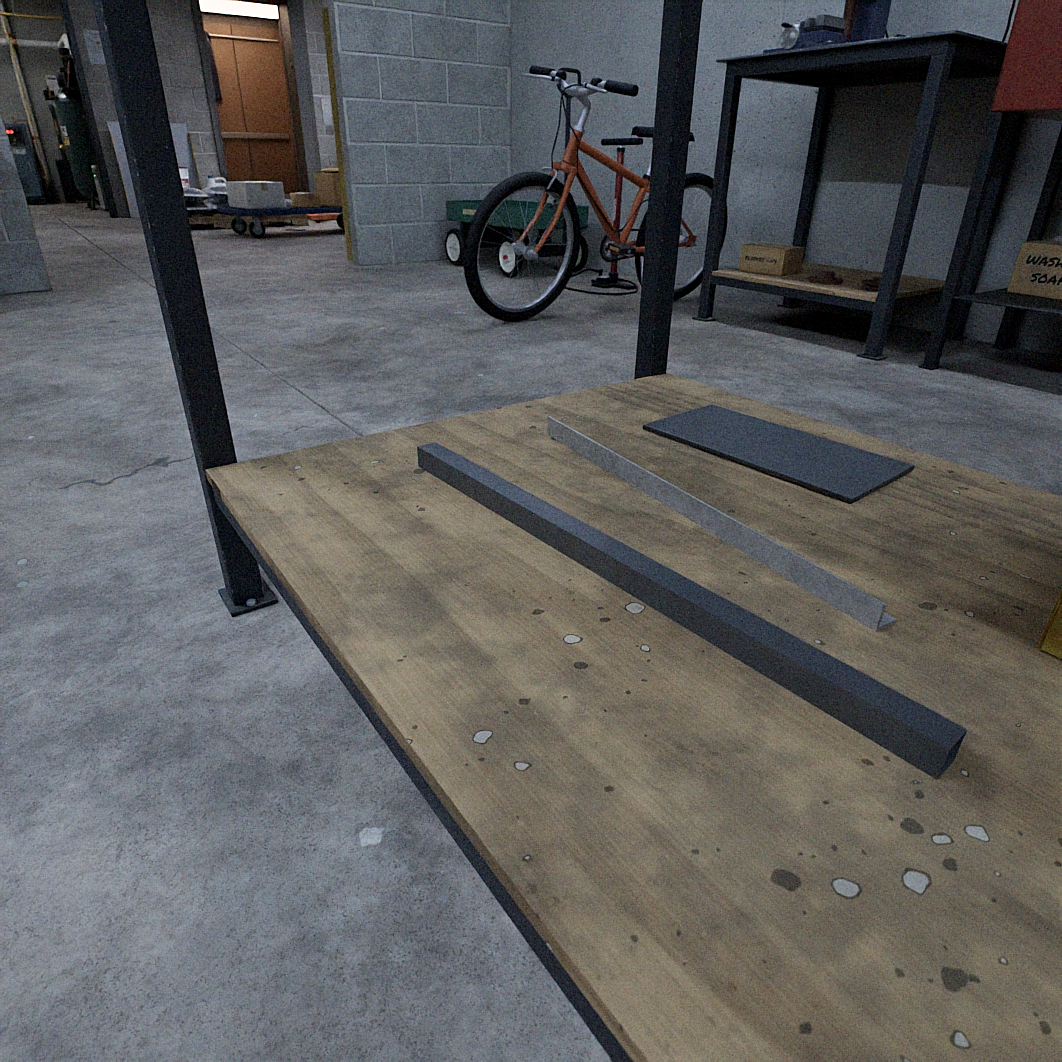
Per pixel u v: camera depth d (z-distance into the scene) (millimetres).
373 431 1498
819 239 2746
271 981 489
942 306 1951
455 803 387
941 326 1968
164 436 1460
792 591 584
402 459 834
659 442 894
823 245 2739
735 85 2256
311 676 783
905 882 345
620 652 509
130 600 914
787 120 2719
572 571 609
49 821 605
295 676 783
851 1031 285
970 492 767
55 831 596
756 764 414
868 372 1978
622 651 510
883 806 387
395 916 534
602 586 588
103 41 622
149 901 541
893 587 591
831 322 2616
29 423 1527
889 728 419
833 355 2152
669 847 363
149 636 845
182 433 1477
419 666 492
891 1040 282
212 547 1042
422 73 3696
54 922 524
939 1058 276
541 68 2292
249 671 789
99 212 8055
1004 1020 288
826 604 567
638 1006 293
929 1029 285
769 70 2136
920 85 2307
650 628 535
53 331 2358
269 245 4849
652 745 427
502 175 4196
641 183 2542
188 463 1331
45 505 1163
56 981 486
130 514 1136
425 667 491
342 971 496
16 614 882
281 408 1632
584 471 807
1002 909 332
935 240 2401
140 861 572
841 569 617
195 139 7385
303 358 2050
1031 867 353
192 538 1066
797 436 902
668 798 391
